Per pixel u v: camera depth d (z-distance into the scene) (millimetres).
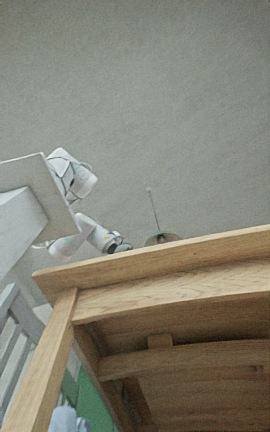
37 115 2179
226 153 2369
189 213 2752
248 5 1838
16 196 414
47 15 1848
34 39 1914
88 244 3008
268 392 688
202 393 710
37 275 560
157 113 2162
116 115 2169
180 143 2308
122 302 512
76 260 3158
